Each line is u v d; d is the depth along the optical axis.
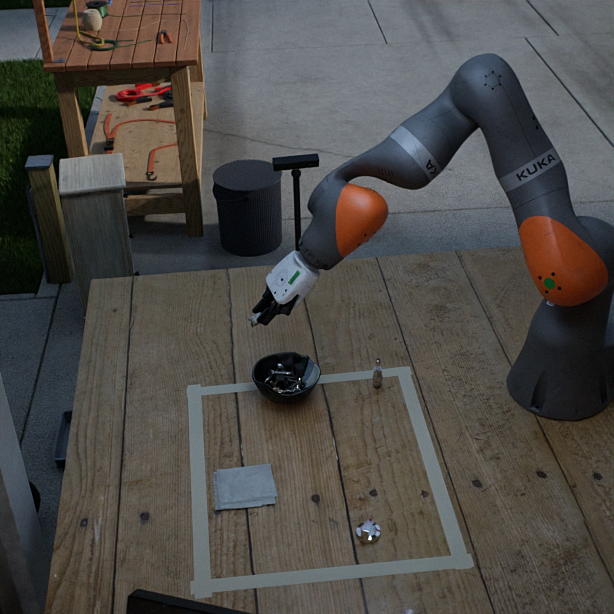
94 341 2.457
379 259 2.760
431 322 2.492
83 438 2.149
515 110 1.930
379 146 2.012
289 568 1.827
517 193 2.003
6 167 5.160
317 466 2.056
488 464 2.049
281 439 2.131
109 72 4.042
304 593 1.777
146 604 1.067
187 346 2.429
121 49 4.109
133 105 5.267
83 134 4.230
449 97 2.037
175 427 2.172
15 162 5.247
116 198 3.611
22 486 2.123
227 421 2.185
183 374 2.334
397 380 2.295
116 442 2.135
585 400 2.148
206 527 1.918
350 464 2.059
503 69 1.919
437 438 2.121
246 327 2.493
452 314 2.520
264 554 1.857
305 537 1.891
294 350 2.405
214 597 1.774
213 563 1.841
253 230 4.278
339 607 1.749
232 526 1.919
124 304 2.596
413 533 1.893
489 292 2.603
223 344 2.433
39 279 4.237
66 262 4.146
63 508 1.971
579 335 2.087
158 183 4.468
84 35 4.276
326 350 2.402
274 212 4.294
